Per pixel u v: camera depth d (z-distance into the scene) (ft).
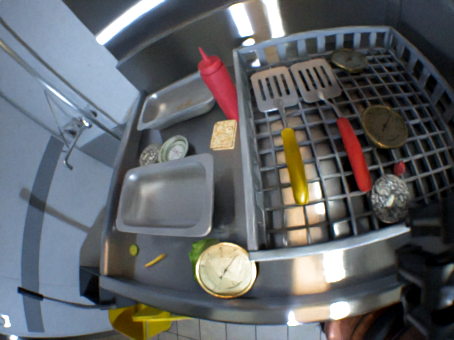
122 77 1.989
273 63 1.539
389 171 0.878
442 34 0.466
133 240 1.351
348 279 0.740
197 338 2.988
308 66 1.282
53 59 1.396
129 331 2.504
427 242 0.595
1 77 1.103
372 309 0.500
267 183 1.162
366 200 0.880
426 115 0.838
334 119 1.114
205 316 0.760
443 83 0.600
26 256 1.580
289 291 0.833
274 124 1.332
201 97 1.766
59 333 1.389
